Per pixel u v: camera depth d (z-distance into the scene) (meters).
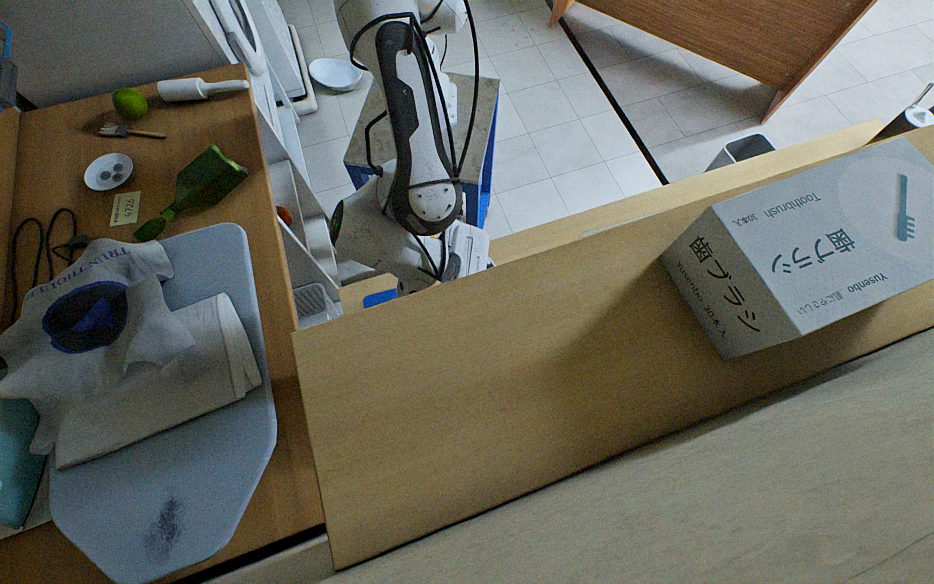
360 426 0.362
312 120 2.165
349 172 1.175
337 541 0.329
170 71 1.137
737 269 0.331
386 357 0.386
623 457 0.352
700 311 0.393
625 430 0.363
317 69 2.252
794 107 2.226
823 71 2.332
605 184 2.022
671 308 0.407
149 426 0.682
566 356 0.388
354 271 1.831
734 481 0.183
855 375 0.319
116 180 0.989
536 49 2.383
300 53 2.257
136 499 0.648
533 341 0.393
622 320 0.402
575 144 2.117
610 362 0.386
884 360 0.335
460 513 0.337
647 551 0.145
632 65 2.339
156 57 1.094
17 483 0.691
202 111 1.083
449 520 0.335
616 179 2.034
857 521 0.113
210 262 0.808
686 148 2.112
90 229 0.944
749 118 2.193
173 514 0.641
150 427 0.681
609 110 2.208
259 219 0.958
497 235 1.907
